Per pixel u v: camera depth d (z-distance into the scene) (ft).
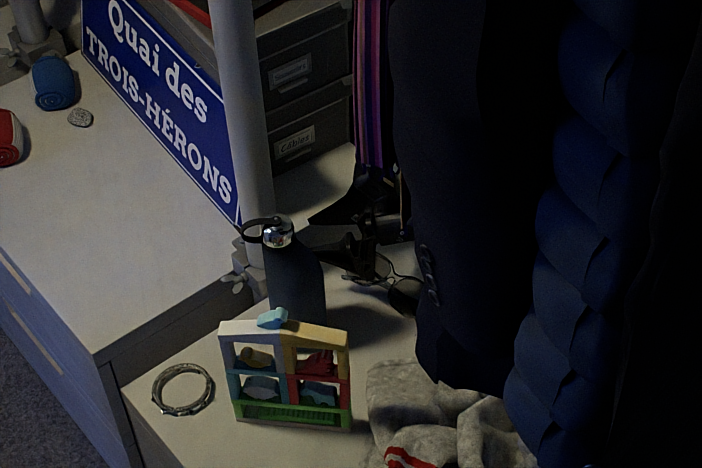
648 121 1.590
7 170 5.503
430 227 2.256
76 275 5.042
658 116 1.584
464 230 2.106
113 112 5.759
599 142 1.719
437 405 4.353
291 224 4.245
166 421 4.515
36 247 5.162
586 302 1.923
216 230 5.193
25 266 5.088
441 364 2.910
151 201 5.331
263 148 4.358
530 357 2.176
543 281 2.034
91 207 5.318
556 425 2.246
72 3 6.378
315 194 5.324
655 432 1.990
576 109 1.693
